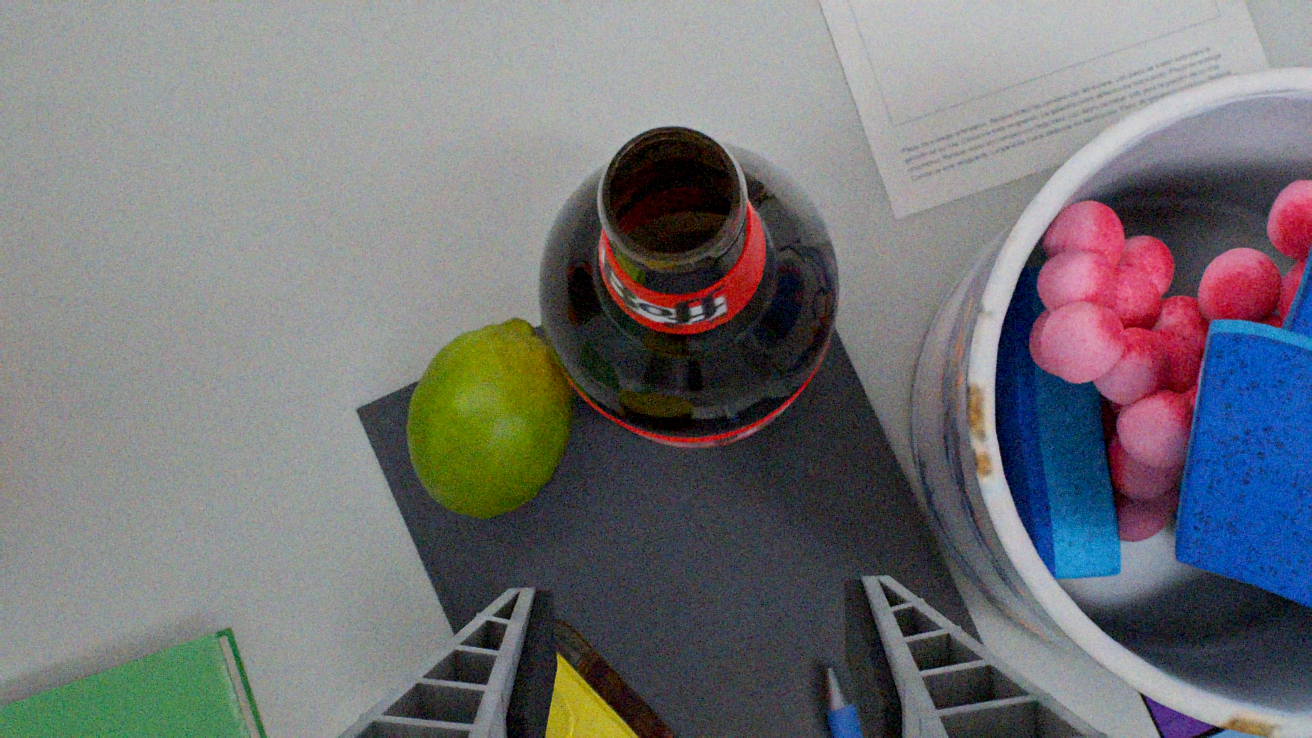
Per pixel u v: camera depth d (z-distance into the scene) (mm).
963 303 488
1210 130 451
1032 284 488
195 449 581
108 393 584
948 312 519
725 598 563
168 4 593
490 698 140
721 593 563
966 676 143
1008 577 457
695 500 566
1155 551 548
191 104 590
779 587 562
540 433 523
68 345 586
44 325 587
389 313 580
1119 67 571
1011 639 559
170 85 591
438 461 522
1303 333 420
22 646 579
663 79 581
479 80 585
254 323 583
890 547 561
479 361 521
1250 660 504
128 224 588
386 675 571
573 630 556
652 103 580
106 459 582
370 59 588
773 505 564
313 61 589
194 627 576
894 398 568
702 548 565
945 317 521
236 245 585
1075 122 570
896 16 577
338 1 590
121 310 586
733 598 563
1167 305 475
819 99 577
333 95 587
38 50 595
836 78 577
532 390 521
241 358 582
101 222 589
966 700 143
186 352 583
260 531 577
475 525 570
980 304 422
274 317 583
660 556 565
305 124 587
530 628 164
